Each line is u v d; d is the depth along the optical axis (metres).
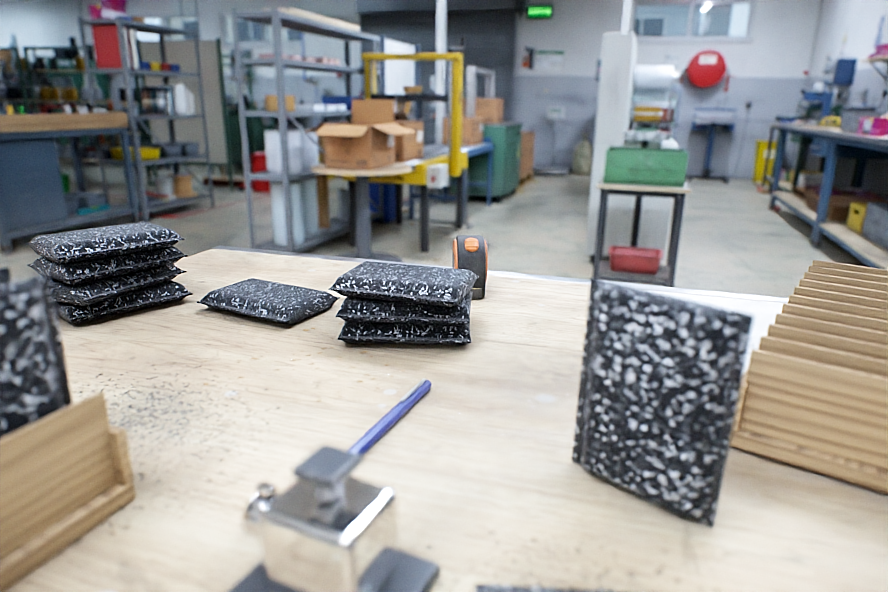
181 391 0.479
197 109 6.880
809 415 0.382
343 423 0.436
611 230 4.006
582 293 0.742
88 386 0.485
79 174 5.128
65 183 6.248
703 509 0.333
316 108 4.121
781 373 0.386
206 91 6.784
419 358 0.548
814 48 8.228
